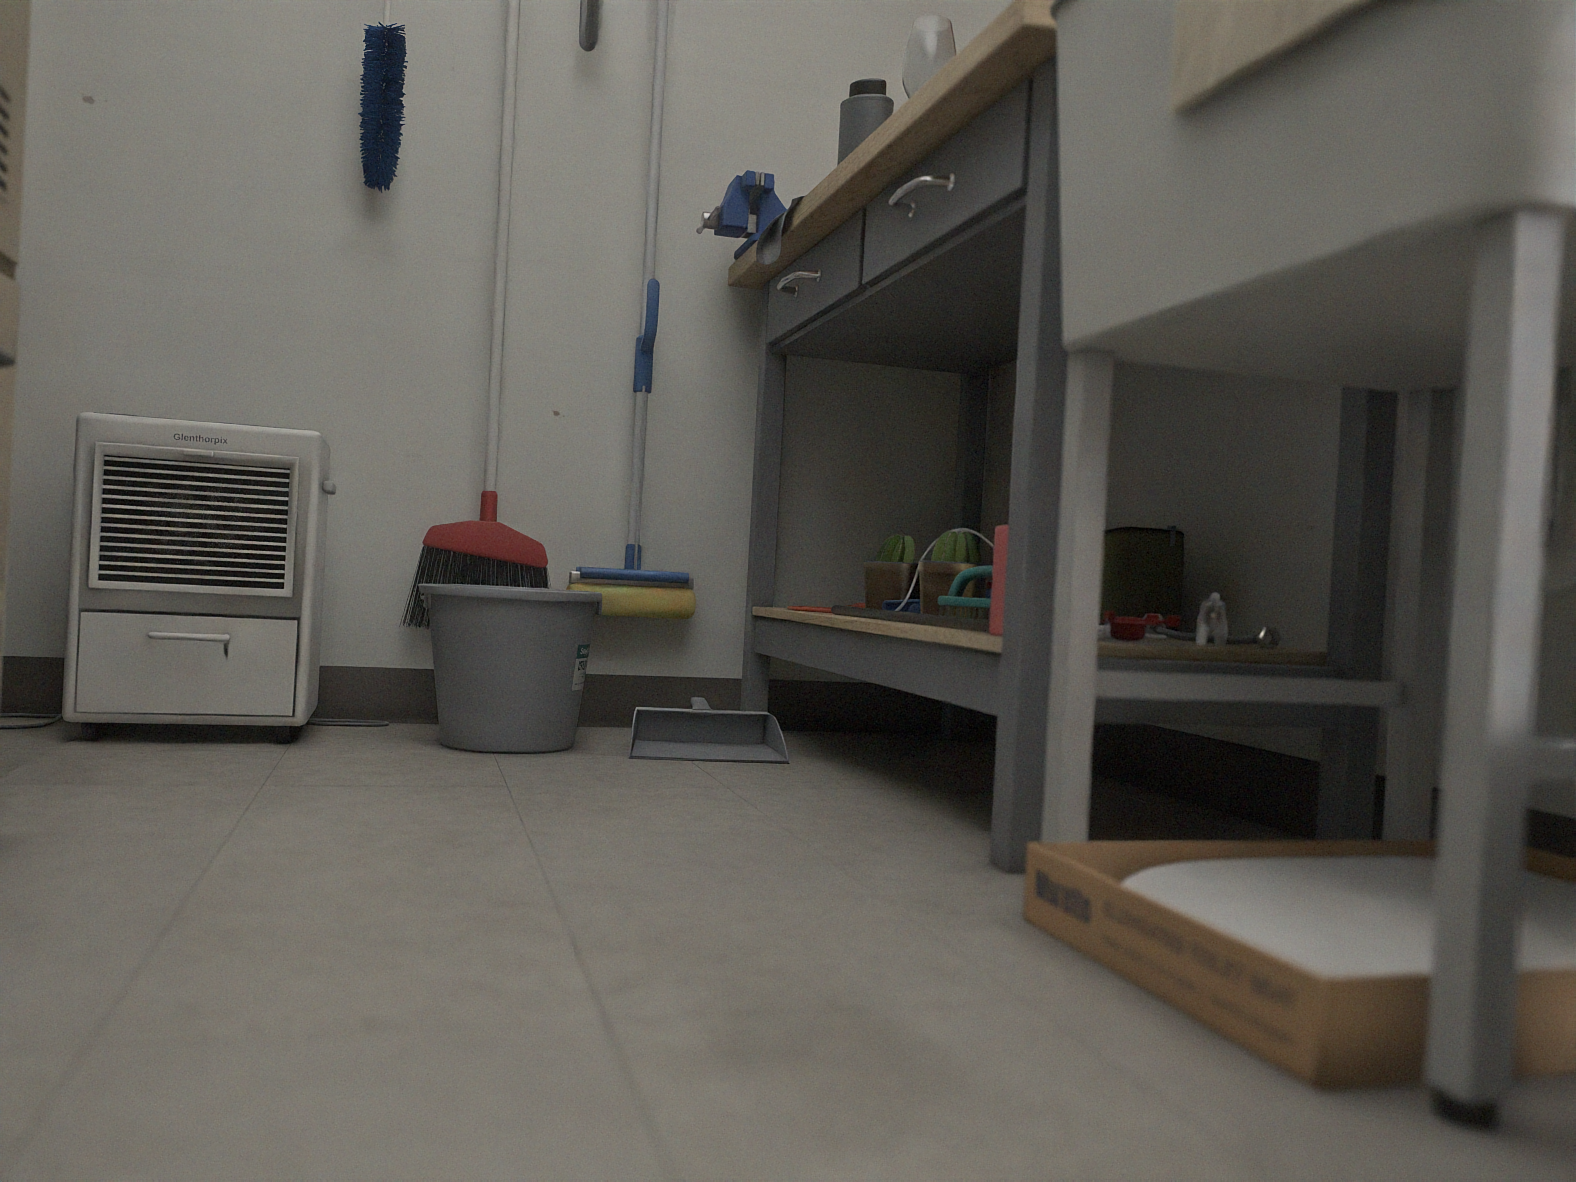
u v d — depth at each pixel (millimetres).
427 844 1334
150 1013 808
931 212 1631
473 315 2344
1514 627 736
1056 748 1213
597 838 1410
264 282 2241
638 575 2348
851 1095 737
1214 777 1848
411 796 1603
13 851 1212
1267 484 1771
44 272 2143
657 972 945
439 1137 655
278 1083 712
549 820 1496
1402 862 1212
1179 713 1409
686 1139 668
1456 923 747
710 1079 749
